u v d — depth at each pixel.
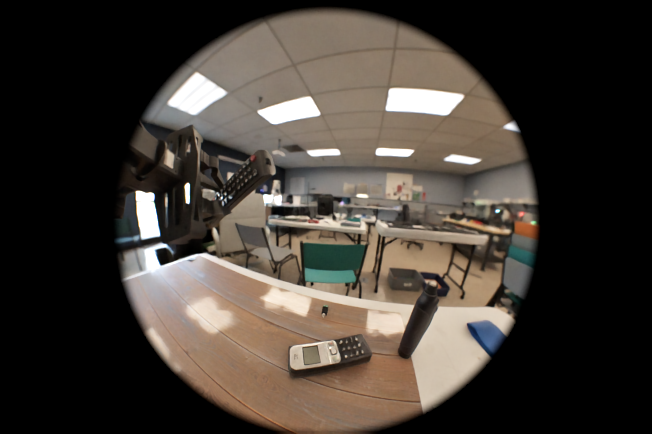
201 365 0.124
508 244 0.450
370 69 1.194
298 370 0.141
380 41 0.809
